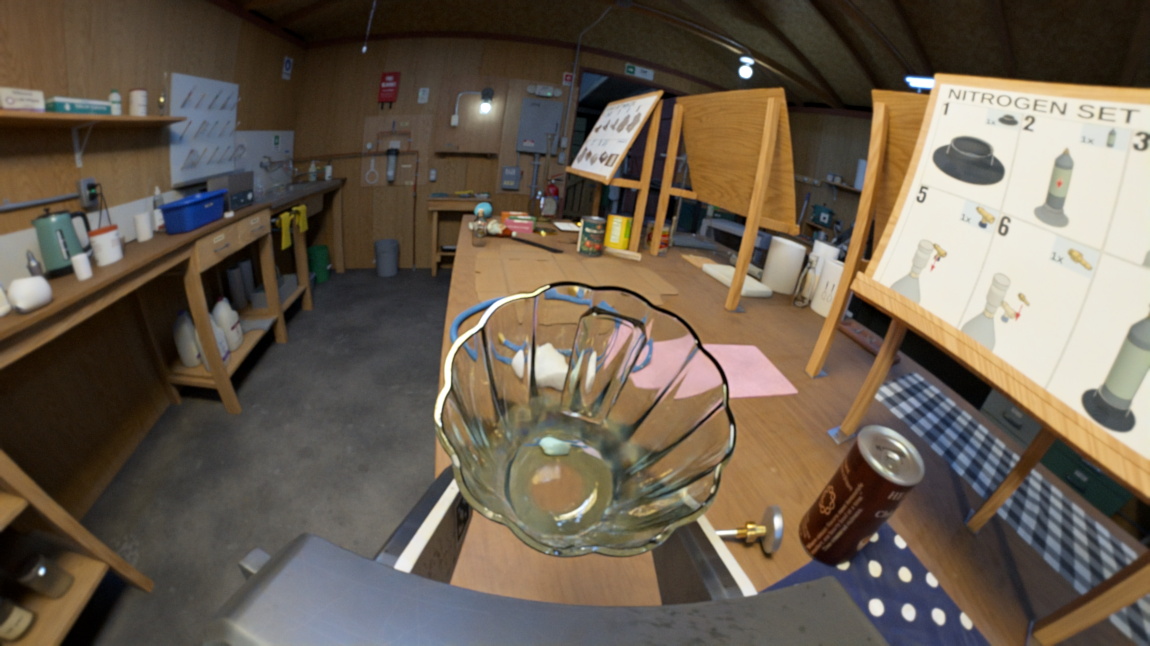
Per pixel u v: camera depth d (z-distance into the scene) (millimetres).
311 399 1390
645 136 4008
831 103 2402
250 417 1133
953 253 191
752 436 383
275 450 1045
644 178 983
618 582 212
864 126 2183
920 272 223
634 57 2830
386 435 1340
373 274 2927
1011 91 116
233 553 574
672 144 950
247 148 1540
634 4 1718
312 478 1009
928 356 1777
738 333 654
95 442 397
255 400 1238
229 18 823
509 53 2548
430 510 70
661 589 77
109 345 538
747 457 349
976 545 169
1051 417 80
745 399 453
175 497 589
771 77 2720
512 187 3059
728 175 855
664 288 817
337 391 1498
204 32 696
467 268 768
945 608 123
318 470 1054
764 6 1742
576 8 2527
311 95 2121
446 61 2425
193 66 735
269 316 1607
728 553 65
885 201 423
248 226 1192
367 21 2024
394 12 2072
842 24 1404
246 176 1194
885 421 417
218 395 1149
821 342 509
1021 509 183
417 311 2417
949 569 159
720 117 772
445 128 2711
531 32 2561
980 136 158
